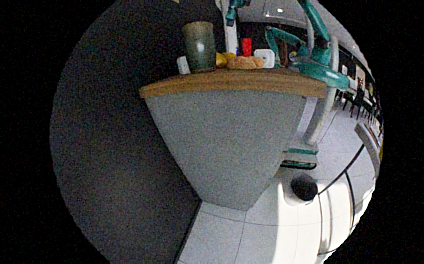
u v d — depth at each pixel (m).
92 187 0.115
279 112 0.174
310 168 0.822
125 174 0.213
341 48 1.394
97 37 0.062
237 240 0.503
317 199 0.574
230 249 0.455
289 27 2.206
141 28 0.166
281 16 1.659
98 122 0.142
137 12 0.116
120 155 0.202
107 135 0.167
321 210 0.482
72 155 0.077
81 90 0.087
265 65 0.249
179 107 0.235
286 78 0.127
